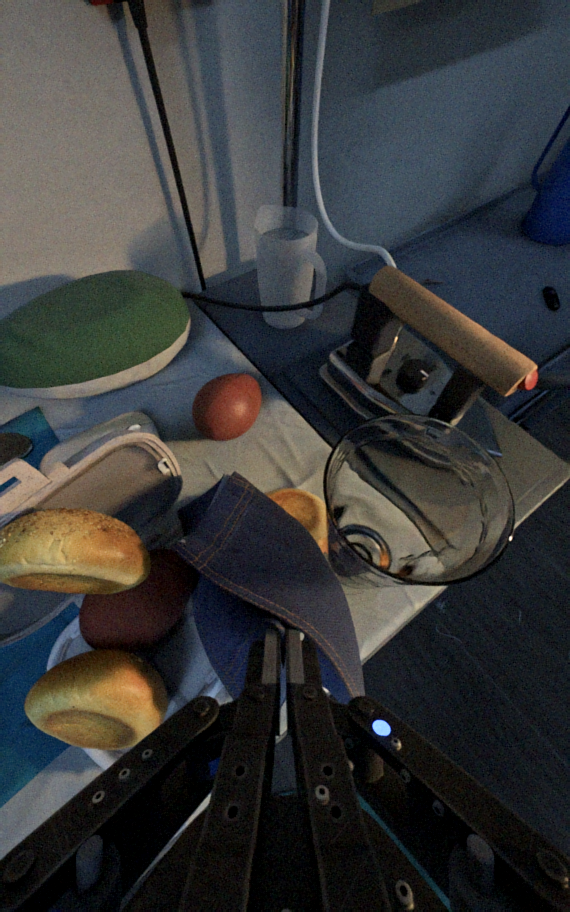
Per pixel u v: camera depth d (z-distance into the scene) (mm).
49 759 231
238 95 395
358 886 68
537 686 992
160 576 221
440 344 279
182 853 79
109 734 198
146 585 213
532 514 1238
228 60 370
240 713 113
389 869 77
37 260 392
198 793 108
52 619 270
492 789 889
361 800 865
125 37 319
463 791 91
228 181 452
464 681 995
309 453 344
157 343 345
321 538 253
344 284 343
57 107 323
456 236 740
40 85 309
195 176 425
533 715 961
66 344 313
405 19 448
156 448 232
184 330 369
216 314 459
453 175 702
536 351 579
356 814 81
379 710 114
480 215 777
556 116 769
